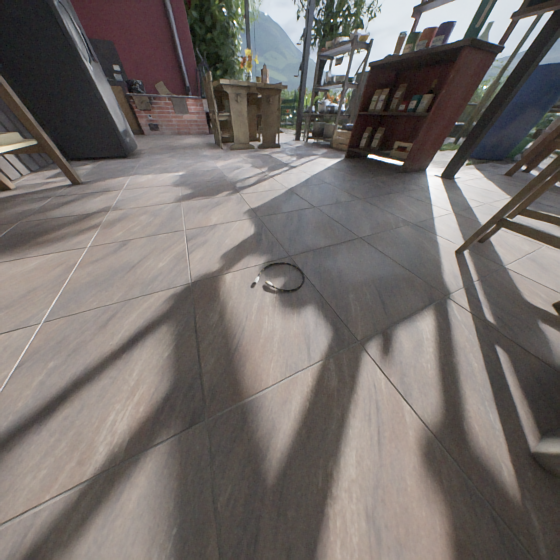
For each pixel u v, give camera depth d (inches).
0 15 52.31
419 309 22.13
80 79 65.08
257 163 82.72
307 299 22.97
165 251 30.11
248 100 123.70
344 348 18.33
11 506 10.67
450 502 11.10
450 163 67.92
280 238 33.92
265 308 21.79
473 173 76.32
